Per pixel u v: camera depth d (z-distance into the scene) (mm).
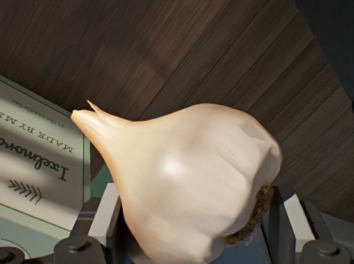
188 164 143
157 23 370
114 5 355
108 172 896
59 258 127
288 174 1997
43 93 401
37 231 318
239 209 142
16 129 358
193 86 1621
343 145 1918
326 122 1818
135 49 383
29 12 351
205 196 141
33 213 322
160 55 390
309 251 130
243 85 1645
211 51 1534
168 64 397
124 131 169
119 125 172
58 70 387
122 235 156
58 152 375
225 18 1460
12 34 361
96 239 135
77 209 353
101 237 139
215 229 144
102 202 158
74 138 399
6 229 312
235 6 1436
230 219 142
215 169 143
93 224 145
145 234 147
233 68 1591
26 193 328
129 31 372
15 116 365
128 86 407
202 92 1643
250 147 150
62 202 346
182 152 145
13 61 377
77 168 380
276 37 1530
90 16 359
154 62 394
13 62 377
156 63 395
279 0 1441
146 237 147
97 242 134
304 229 142
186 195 142
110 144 169
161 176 145
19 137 355
